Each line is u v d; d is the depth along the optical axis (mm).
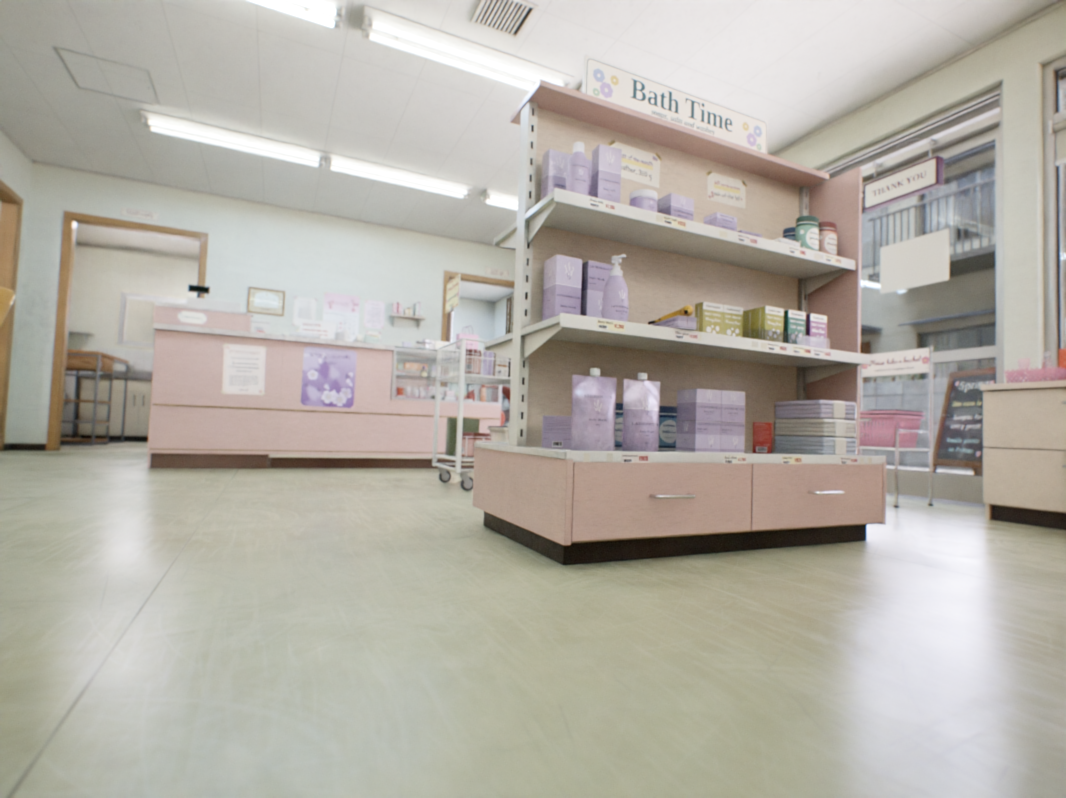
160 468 3683
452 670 785
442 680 753
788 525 1689
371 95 3828
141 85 3805
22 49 3470
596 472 1406
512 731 632
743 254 1944
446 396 4636
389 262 6318
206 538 1590
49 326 5012
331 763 561
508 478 1701
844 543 1854
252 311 5698
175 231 5433
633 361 1874
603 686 752
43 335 4992
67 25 3241
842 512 1794
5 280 4729
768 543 1720
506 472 1718
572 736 626
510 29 3147
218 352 3836
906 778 570
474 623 976
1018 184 2938
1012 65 2990
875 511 1864
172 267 7876
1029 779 575
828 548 1759
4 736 588
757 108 3824
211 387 3813
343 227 6115
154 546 1470
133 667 760
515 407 1680
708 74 3482
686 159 1995
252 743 591
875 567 1517
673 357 1946
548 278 1667
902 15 2946
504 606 1075
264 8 3054
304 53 3416
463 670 786
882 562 1583
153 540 1541
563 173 1685
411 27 3129
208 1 3017
